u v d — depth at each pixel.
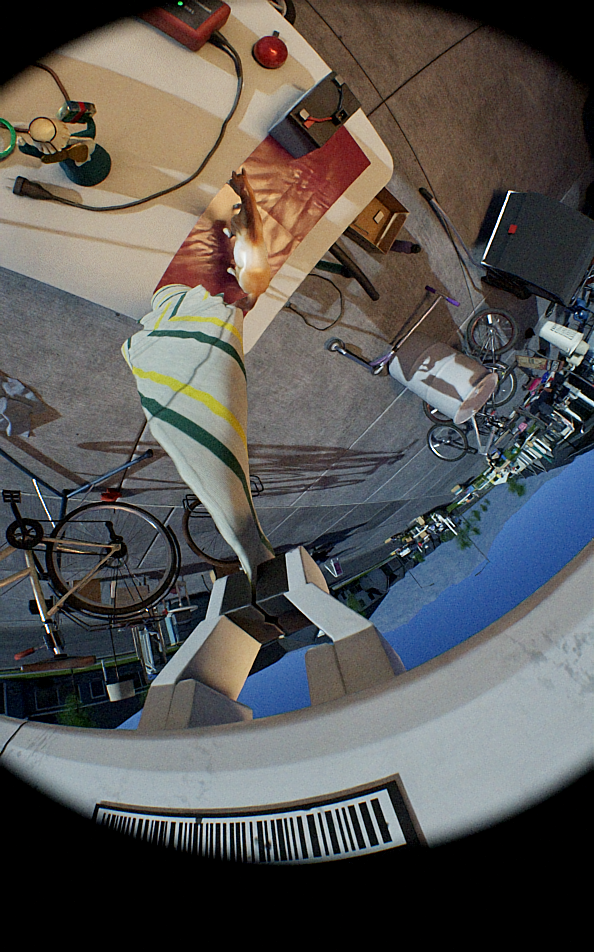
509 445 12.236
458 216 1.203
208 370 0.097
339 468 2.844
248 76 0.172
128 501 1.656
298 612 0.053
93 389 1.032
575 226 0.862
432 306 1.492
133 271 0.323
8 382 0.771
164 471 1.631
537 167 1.044
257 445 1.901
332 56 0.416
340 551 7.187
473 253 1.480
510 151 0.910
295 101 0.220
